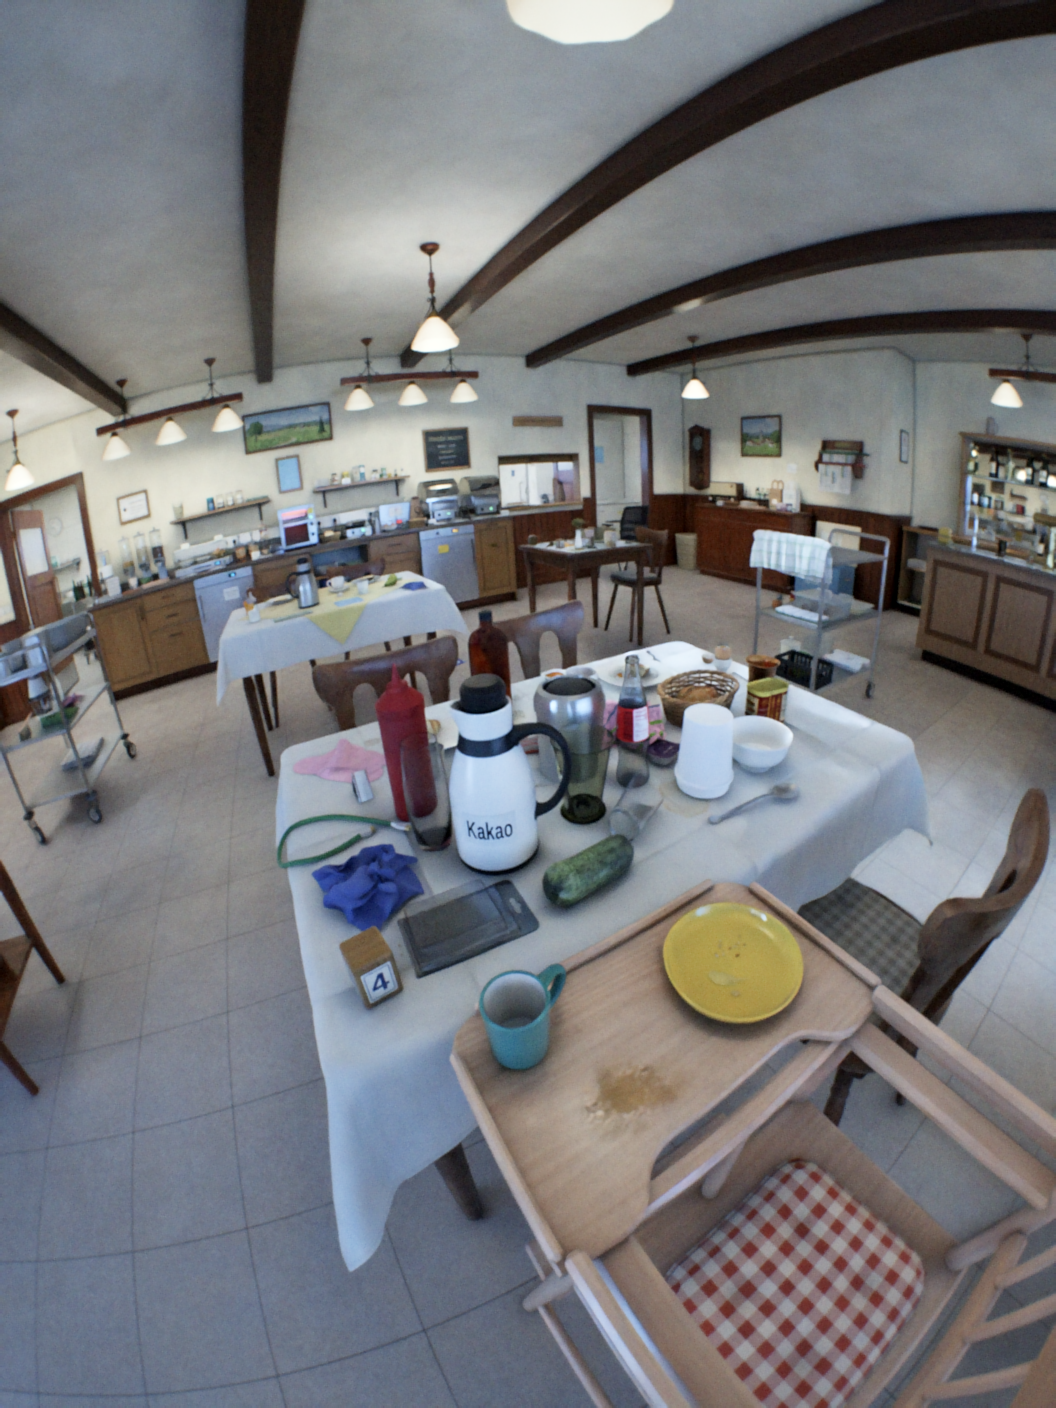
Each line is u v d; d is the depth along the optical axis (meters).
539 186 1.877
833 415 4.747
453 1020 0.501
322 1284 0.673
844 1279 0.308
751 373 5.544
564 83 1.122
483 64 1.002
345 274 2.611
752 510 5.657
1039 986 1.009
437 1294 0.683
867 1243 0.333
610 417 9.230
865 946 0.815
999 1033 0.944
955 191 1.203
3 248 0.915
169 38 0.504
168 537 4.284
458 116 1.283
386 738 0.774
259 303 2.434
